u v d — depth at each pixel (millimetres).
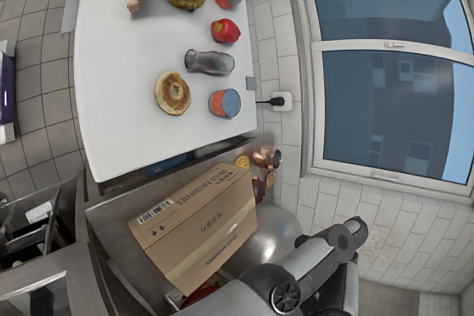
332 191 670
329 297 70
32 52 407
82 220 348
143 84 335
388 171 537
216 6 431
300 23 583
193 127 461
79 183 594
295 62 624
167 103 360
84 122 252
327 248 86
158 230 313
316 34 608
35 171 566
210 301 59
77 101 235
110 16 230
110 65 268
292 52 616
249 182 489
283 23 589
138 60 312
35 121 541
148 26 304
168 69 373
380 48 424
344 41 516
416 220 400
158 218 348
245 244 572
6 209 319
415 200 411
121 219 333
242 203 479
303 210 800
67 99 688
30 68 432
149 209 382
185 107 398
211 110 488
